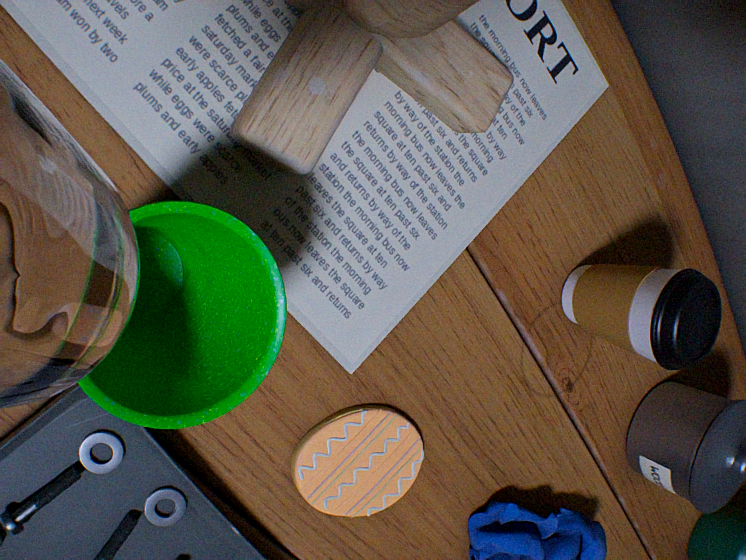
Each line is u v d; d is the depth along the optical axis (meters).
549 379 0.474
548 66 0.411
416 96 0.358
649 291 0.381
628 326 0.391
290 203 0.345
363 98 0.353
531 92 0.408
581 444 0.503
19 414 0.299
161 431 0.338
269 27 0.320
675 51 0.428
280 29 0.323
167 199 0.317
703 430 0.464
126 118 0.296
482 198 0.405
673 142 0.499
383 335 0.390
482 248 0.416
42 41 0.269
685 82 0.442
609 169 0.460
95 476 0.321
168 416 0.233
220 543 0.363
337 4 0.303
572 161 0.441
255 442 0.366
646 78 0.471
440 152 0.384
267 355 0.247
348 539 0.411
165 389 0.252
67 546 0.319
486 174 0.403
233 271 0.268
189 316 0.303
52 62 0.275
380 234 0.375
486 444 0.452
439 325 0.411
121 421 0.322
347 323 0.376
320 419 0.383
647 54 0.451
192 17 0.300
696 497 0.465
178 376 0.263
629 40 0.455
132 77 0.293
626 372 0.513
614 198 0.468
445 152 0.385
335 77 0.311
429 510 0.439
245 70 0.319
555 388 0.478
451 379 0.425
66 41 0.274
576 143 0.439
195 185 0.319
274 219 0.343
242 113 0.309
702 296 0.375
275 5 0.319
